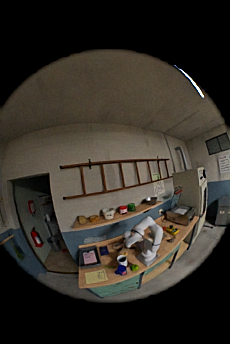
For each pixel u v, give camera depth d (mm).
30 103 366
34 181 1607
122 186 1075
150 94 580
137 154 1215
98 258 624
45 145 854
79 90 491
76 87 444
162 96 569
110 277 351
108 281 302
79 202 902
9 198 599
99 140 1072
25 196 1153
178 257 597
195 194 899
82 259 597
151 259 464
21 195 1027
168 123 1138
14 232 490
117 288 289
